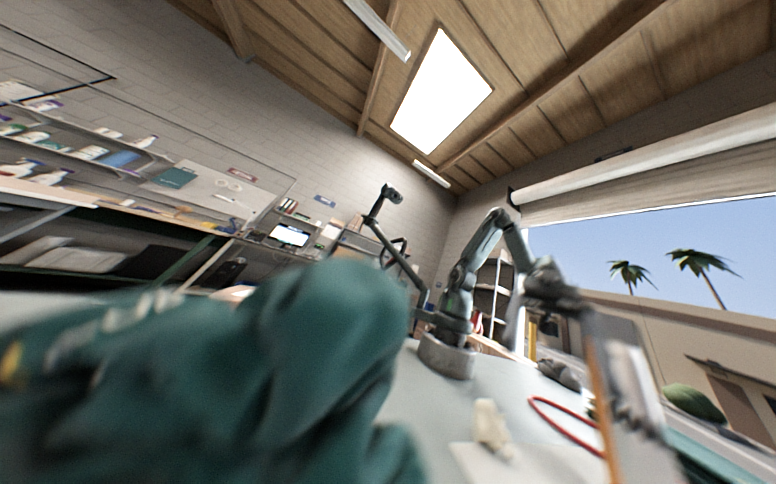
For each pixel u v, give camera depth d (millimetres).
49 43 2894
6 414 90
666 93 2608
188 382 82
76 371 106
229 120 3545
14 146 2566
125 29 3250
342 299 94
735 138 1816
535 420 334
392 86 3690
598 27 2311
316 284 95
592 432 389
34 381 97
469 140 4283
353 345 92
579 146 3438
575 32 2385
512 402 368
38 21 2917
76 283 2486
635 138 2747
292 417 77
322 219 3935
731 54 2307
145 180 2888
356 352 92
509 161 4486
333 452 89
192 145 3212
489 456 213
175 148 3112
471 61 2893
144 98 3114
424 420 228
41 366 96
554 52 2582
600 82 2728
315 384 79
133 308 111
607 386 163
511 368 626
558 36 2448
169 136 3118
